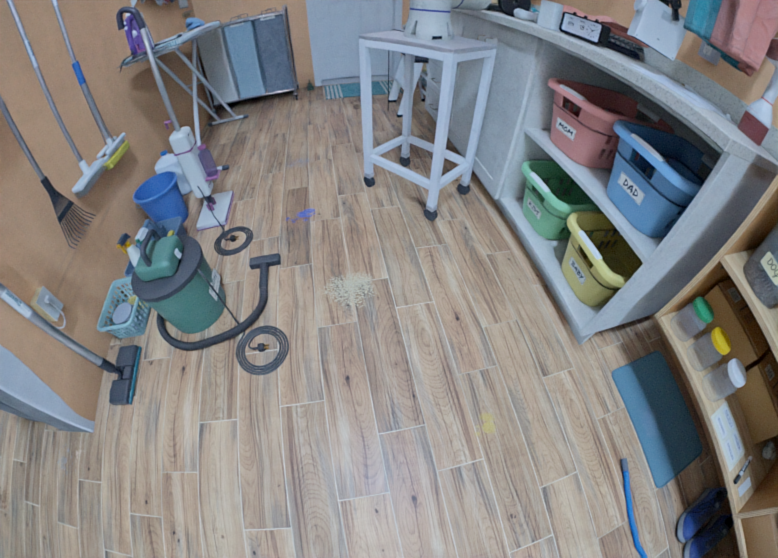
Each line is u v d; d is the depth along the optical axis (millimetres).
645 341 1053
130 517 667
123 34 951
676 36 415
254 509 746
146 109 1360
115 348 1034
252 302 1174
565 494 754
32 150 578
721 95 500
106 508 664
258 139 2014
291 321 1125
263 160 1820
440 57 841
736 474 413
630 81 491
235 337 1082
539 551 660
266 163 1793
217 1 1756
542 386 969
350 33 2465
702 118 344
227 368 1009
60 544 517
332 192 1582
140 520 669
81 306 894
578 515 709
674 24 391
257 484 791
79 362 836
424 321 1126
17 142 493
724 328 591
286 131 2068
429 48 838
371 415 927
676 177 500
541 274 1253
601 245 1213
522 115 1035
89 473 723
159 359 1017
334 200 1541
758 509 283
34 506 566
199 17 1824
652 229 674
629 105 897
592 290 942
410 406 944
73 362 803
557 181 1266
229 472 805
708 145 641
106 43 841
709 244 623
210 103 2253
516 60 939
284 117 2240
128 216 1262
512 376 995
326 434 890
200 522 703
